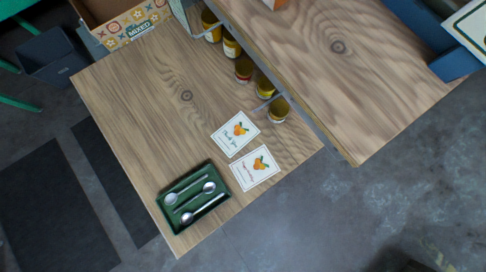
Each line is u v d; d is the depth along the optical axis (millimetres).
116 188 1423
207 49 708
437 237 1356
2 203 1399
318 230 1366
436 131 1521
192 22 734
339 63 298
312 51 303
